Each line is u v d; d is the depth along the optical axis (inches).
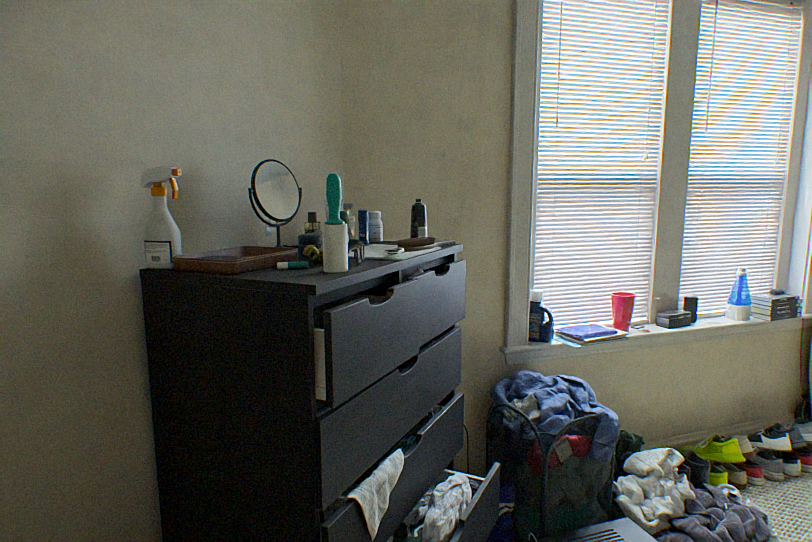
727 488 90.36
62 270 43.38
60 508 44.54
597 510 85.38
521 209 89.14
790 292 117.29
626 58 96.99
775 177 113.14
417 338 53.83
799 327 115.24
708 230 109.34
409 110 81.26
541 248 97.05
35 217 41.26
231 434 45.88
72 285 44.20
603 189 99.41
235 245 60.58
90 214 45.17
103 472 47.82
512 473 81.59
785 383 117.58
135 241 49.16
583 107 95.67
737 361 111.79
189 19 52.89
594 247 100.97
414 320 52.88
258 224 63.74
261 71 62.47
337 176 44.73
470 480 67.24
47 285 42.40
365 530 48.28
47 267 42.31
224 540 48.23
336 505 50.70
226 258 48.21
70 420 44.80
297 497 43.62
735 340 110.69
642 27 97.02
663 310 107.77
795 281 116.14
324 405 44.96
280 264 46.75
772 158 111.97
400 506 54.76
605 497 82.61
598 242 101.17
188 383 47.30
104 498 48.08
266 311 42.19
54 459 43.82
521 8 83.37
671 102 100.81
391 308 48.22
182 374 47.47
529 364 95.16
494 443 86.20
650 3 96.89
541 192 95.36
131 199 48.51
